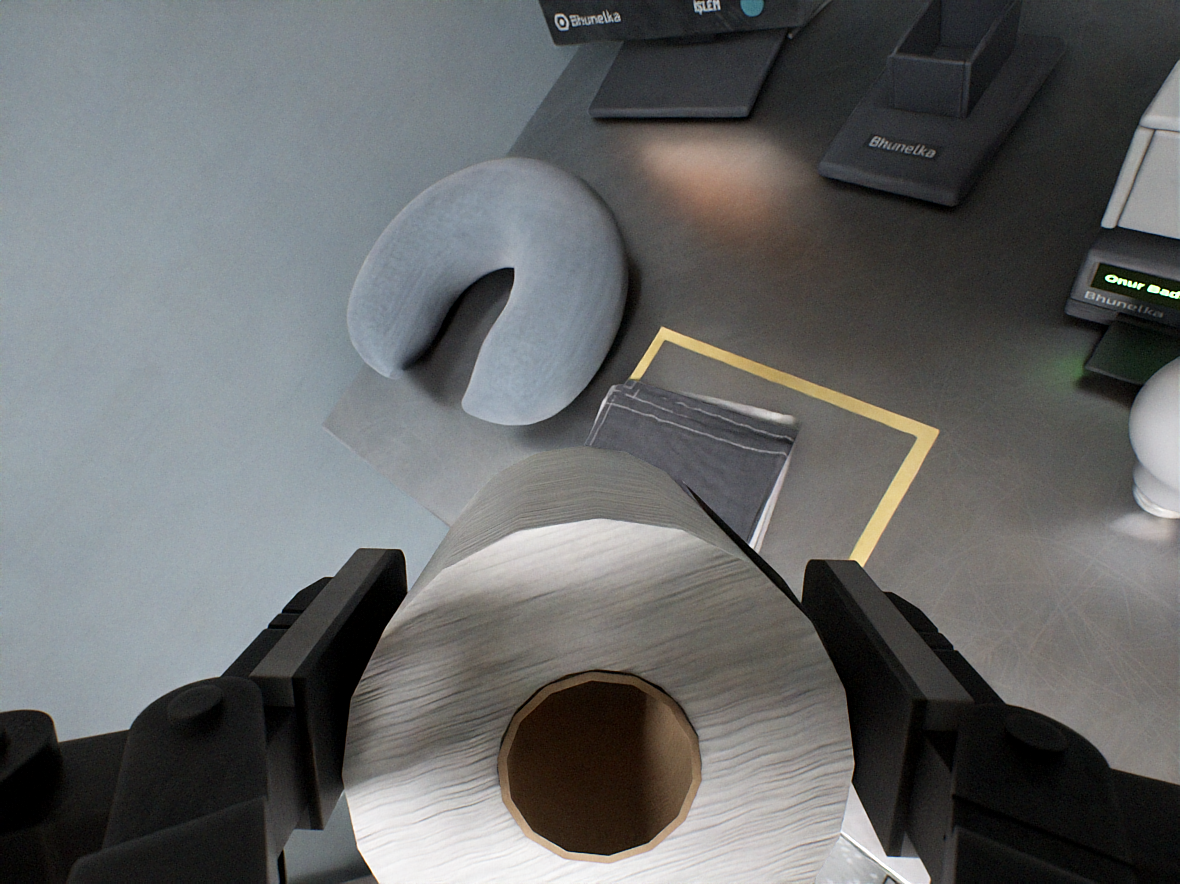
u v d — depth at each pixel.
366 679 0.082
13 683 0.531
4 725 0.064
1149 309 0.309
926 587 0.332
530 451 0.481
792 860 0.086
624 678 0.082
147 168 0.458
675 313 0.470
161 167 0.464
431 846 0.085
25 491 0.483
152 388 0.519
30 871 0.059
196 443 0.562
